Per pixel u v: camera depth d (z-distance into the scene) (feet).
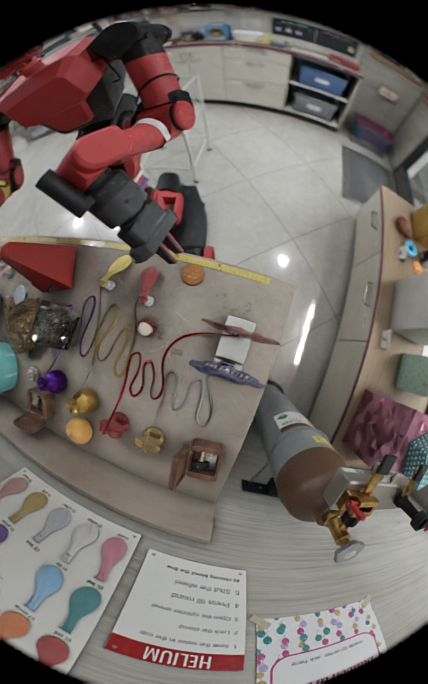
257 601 0.673
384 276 2.561
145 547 1.012
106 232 4.590
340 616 0.382
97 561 0.747
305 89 2.469
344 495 0.777
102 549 0.847
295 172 3.923
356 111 2.490
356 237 3.621
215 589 0.761
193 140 4.131
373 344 2.676
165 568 0.870
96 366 1.646
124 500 1.329
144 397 1.613
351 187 3.730
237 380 0.940
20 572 0.385
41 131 4.117
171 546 1.083
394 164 3.134
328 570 0.890
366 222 3.156
